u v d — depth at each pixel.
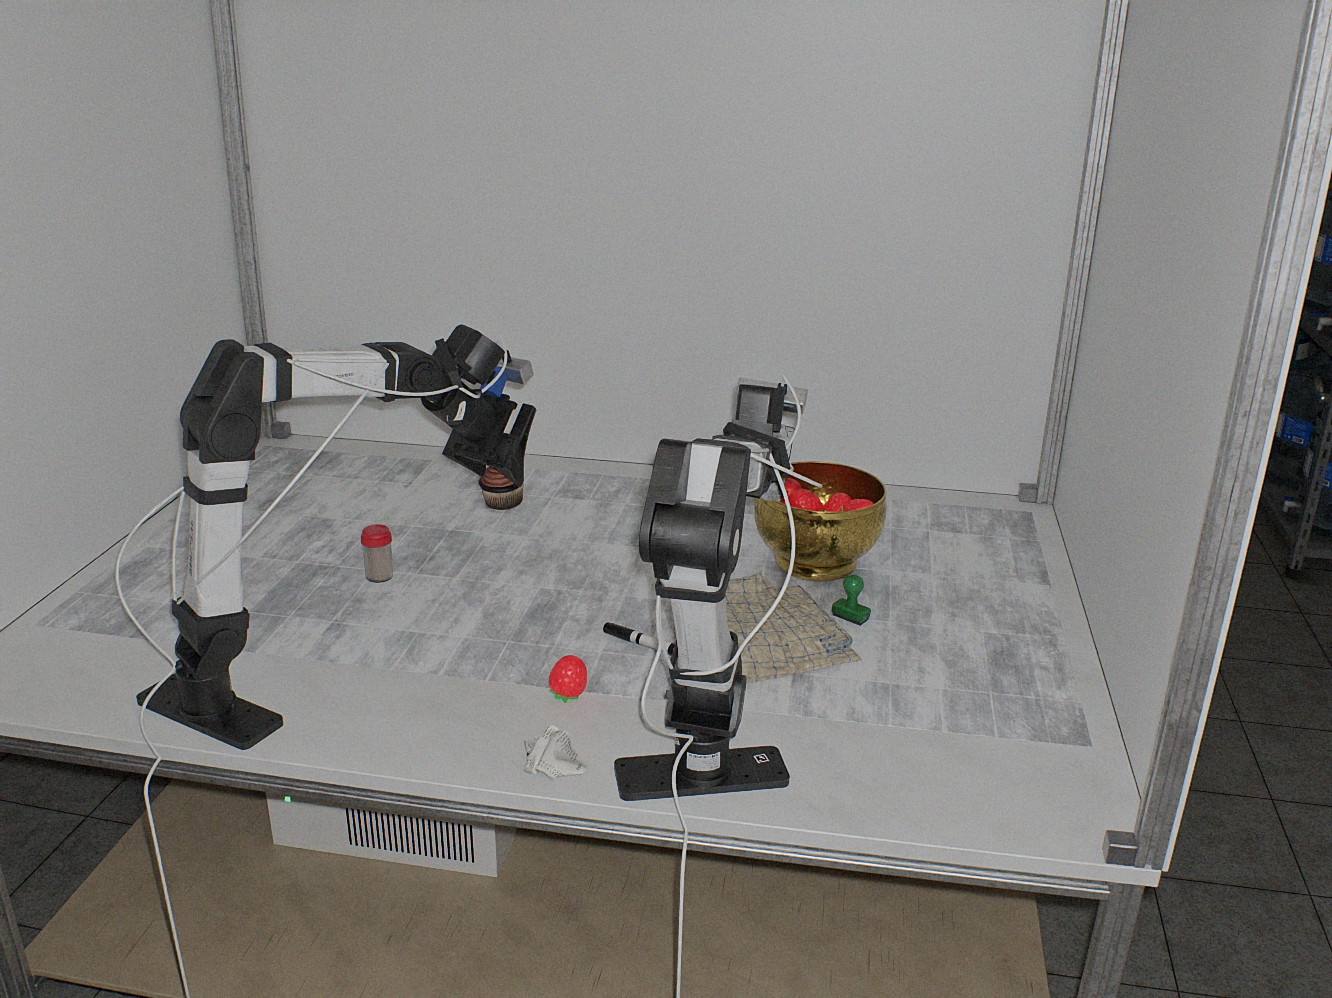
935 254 2.045
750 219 2.076
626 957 1.779
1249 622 3.215
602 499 2.132
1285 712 2.814
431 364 1.515
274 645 1.652
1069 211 1.980
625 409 2.253
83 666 1.590
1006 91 1.924
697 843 1.366
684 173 2.064
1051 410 2.085
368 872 1.933
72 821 2.364
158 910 1.837
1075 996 2.009
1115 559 1.623
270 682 1.568
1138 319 1.604
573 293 2.182
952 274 2.053
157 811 2.056
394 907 1.862
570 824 1.390
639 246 2.127
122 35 1.820
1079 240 1.966
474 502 2.108
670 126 2.037
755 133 2.018
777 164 2.032
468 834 1.904
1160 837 1.248
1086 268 1.982
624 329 2.192
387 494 2.132
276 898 1.871
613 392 2.244
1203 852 2.352
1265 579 3.451
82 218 1.770
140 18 1.861
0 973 1.680
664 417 2.246
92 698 1.521
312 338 2.306
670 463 1.185
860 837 1.313
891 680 1.605
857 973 1.757
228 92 2.119
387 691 1.556
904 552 1.961
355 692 1.552
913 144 1.981
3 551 1.661
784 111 1.996
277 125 2.152
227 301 2.215
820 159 2.016
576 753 1.441
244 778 1.451
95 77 1.766
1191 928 2.158
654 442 2.269
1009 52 1.900
